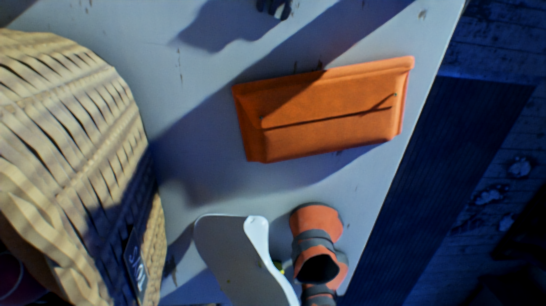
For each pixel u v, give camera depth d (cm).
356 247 40.4
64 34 21.4
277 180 31.9
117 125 19.9
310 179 32.5
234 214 33.7
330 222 31.5
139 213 22.6
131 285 20.3
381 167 33.0
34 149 11.6
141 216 23.2
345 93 25.5
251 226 26.4
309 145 27.9
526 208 145.6
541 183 136.6
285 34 23.7
